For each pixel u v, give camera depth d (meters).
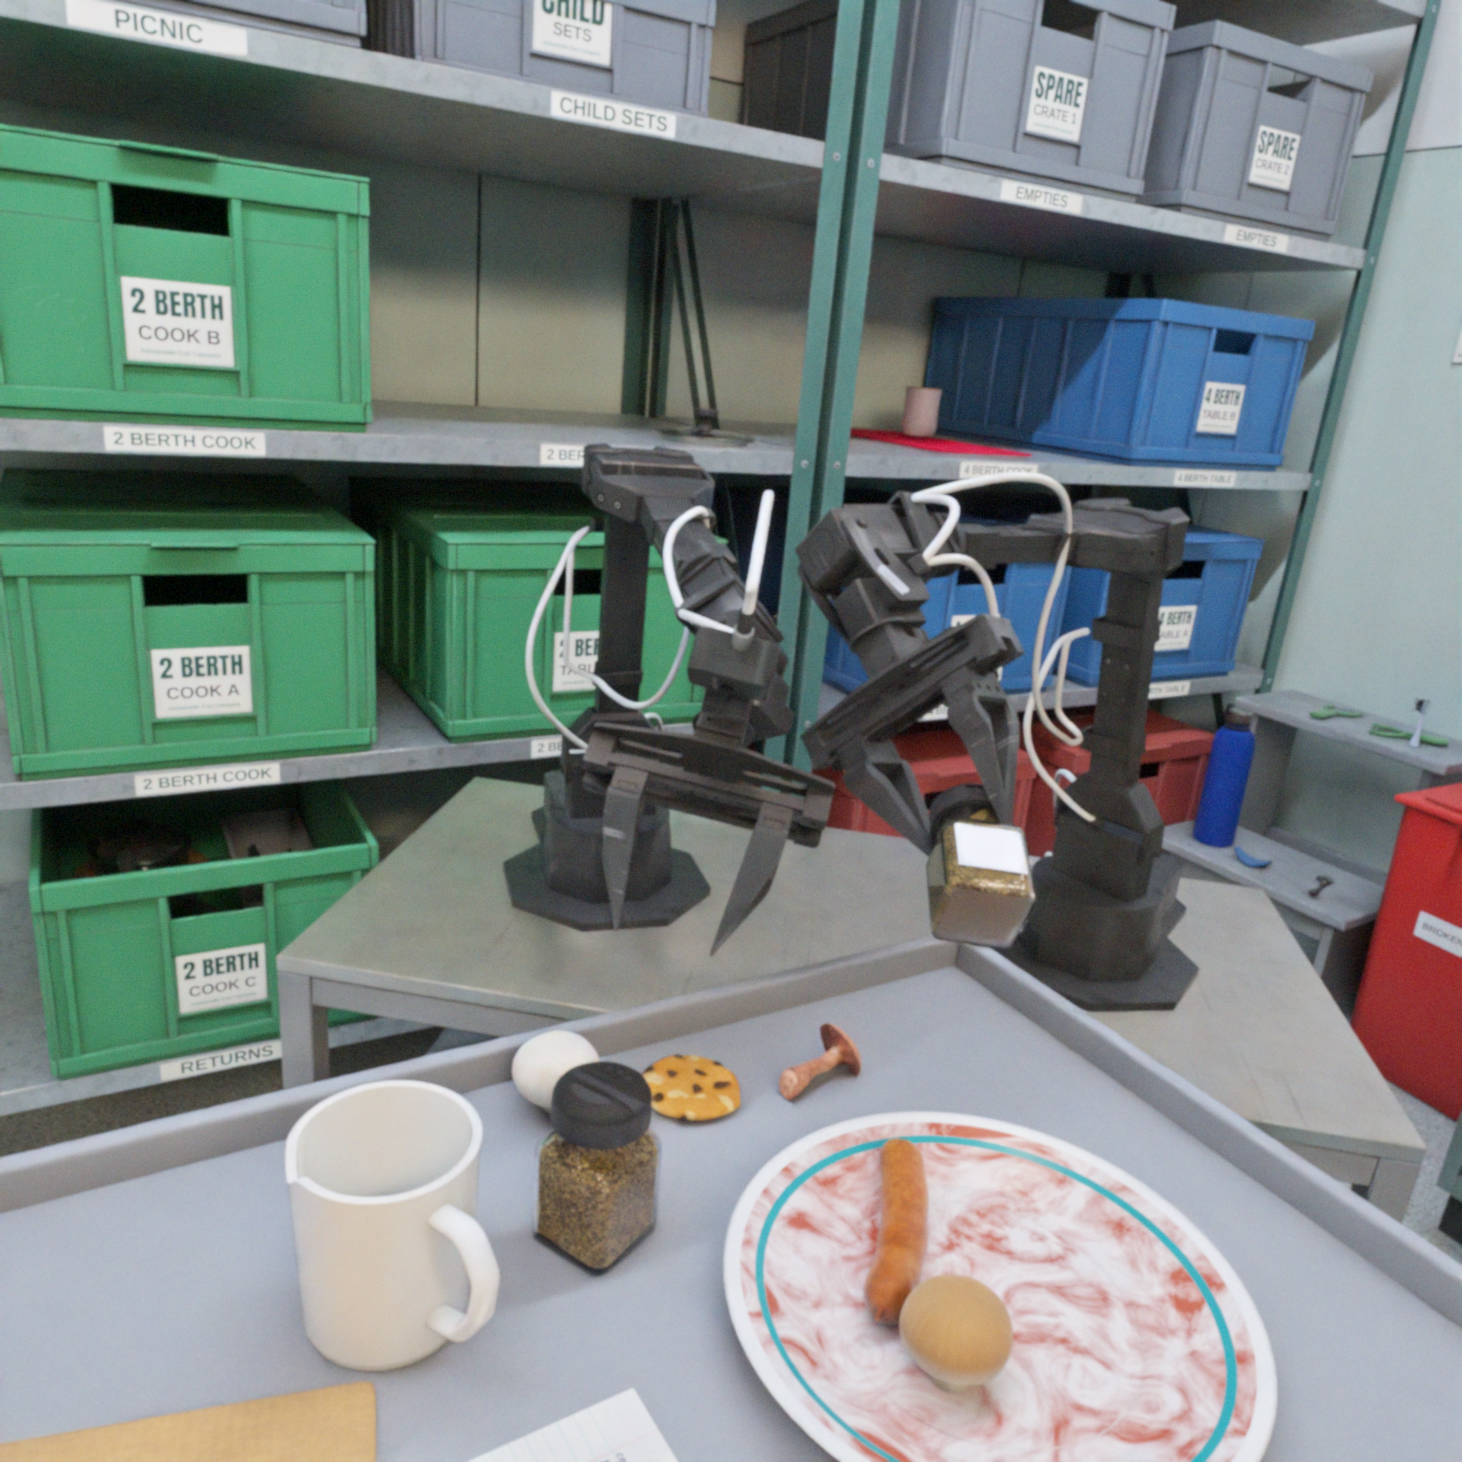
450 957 1.034
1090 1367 0.527
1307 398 2.319
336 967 1.005
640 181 1.806
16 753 1.287
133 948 1.420
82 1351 0.495
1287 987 1.115
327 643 1.414
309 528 1.433
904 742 2.114
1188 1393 0.512
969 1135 0.657
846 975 0.822
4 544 1.211
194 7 1.148
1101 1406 0.507
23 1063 1.455
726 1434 0.484
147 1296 0.525
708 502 0.987
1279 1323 0.568
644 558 1.079
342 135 1.614
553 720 1.072
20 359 1.172
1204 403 2.010
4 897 1.844
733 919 0.648
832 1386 0.498
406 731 1.570
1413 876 1.821
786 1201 0.596
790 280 2.226
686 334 1.954
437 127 1.476
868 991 0.834
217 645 1.353
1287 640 2.403
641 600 1.093
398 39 1.452
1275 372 2.075
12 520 1.318
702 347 1.974
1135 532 0.903
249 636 1.367
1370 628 2.245
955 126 1.602
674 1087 0.690
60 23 1.101
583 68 1.483
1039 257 2.407
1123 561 0.890
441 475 2.024
